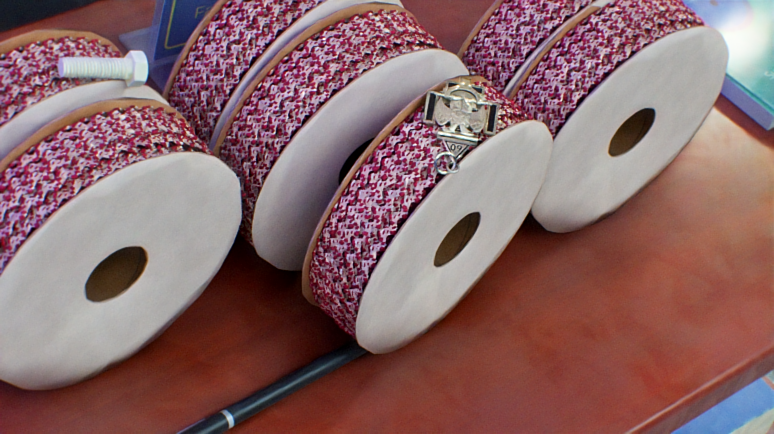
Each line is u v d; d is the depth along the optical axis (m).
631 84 0.969
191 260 0.881
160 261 0.863
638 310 1.015
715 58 1.013
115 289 0.863
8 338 0.825
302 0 0.912
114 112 0.820
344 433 0.905
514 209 0.953
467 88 0.876
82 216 0.798
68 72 0.821
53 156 0.799
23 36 0.839
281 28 0.905
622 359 0.986
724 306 1.034
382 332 0.918
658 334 1.006
